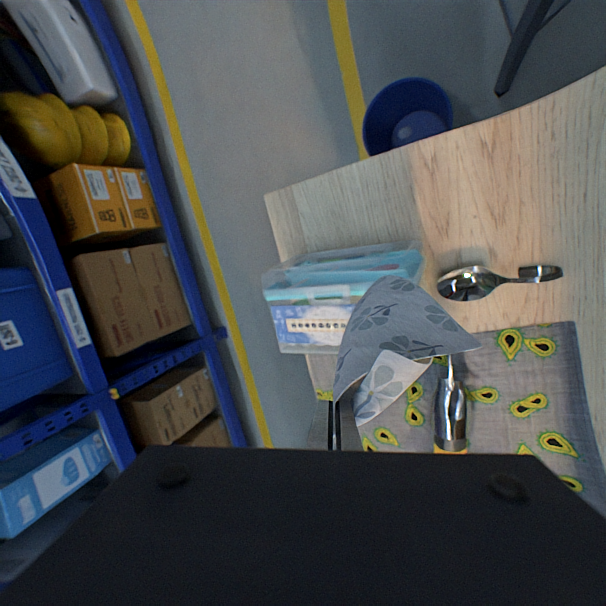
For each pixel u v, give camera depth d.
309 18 1.166
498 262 0.384
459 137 0.366
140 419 1.414
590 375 0.376
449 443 0.415
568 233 0.349
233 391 1.830
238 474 0.065
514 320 0.393
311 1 1.152
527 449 0.426
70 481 1.075
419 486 0.061
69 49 1.317
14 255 1.090
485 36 0.991
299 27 1.187
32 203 1.040
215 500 0.058
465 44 1.010
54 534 1.129
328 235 0.460
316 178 0.446
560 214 0.347
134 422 1.440
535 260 0.368
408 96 0.975
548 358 0.388
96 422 1.167
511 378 0.411
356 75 1.152
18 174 1.025
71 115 1.266
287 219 0.480
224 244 1.586
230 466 0.068
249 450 0.073
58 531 1.134
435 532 0.050
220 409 1.690
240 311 1.658
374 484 0.062
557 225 0.351
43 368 1.050
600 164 0.327
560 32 0.943
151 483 0.062
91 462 1.130
